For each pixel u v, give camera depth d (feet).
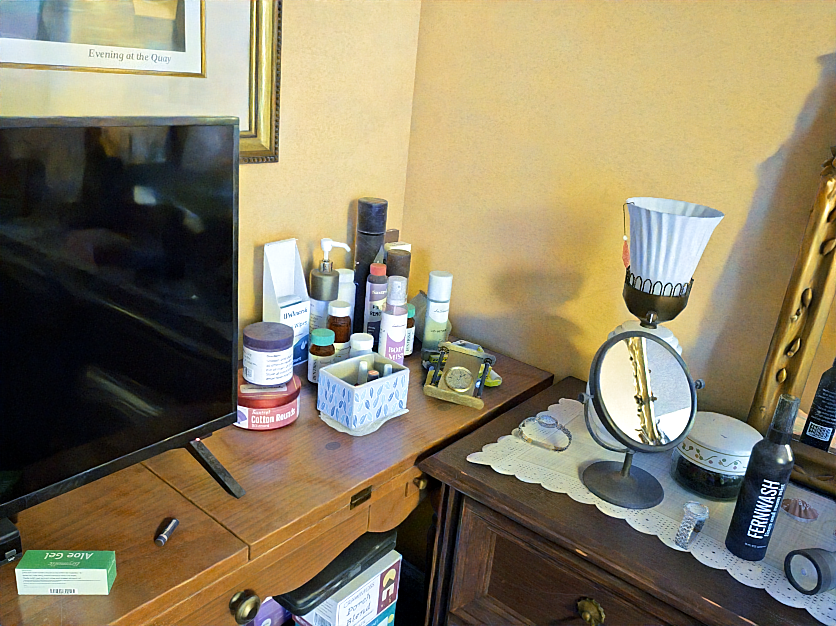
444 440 3.751
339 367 3.813
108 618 2.370
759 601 2.726
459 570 3.540
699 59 3.775
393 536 4.155
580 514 3.156
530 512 3.159
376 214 4.613
